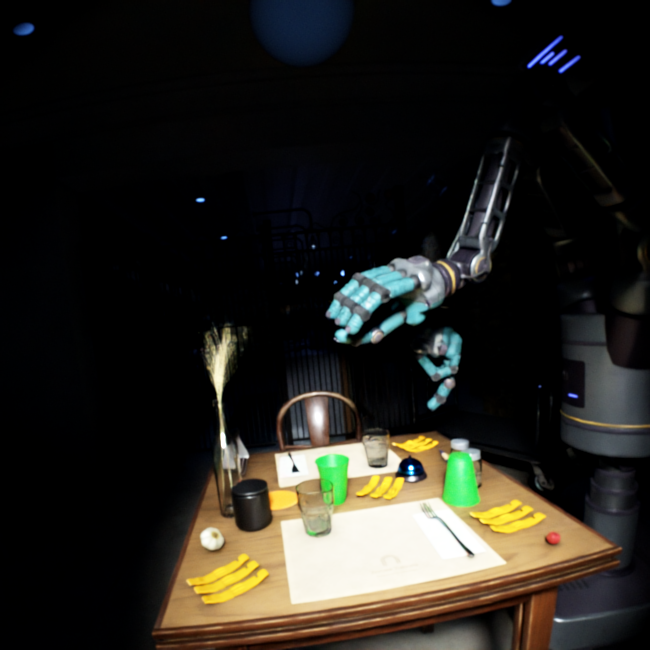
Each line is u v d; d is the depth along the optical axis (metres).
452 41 2.388
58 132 2.749
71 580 1.886
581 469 2.414
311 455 1.272
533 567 0.603
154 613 1.619
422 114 2.862
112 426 3.322
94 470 3.136
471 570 0.623
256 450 3.749
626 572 1.106
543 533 0.692
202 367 4.907
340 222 3.184
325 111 2.834
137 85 2.586
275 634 0.569
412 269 0.793
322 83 2.746
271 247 3.175
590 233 3.444
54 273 2.912
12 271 2.893
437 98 2.829
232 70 2.588
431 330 1.128
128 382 3.292
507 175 0.829
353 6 0.829
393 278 0.793
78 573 1.948
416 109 2.855
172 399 3.319
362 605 0.578
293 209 4.680
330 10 0.790
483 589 0.585
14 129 2.689
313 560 0.710
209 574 0.690
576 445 1.118
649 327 0.890
